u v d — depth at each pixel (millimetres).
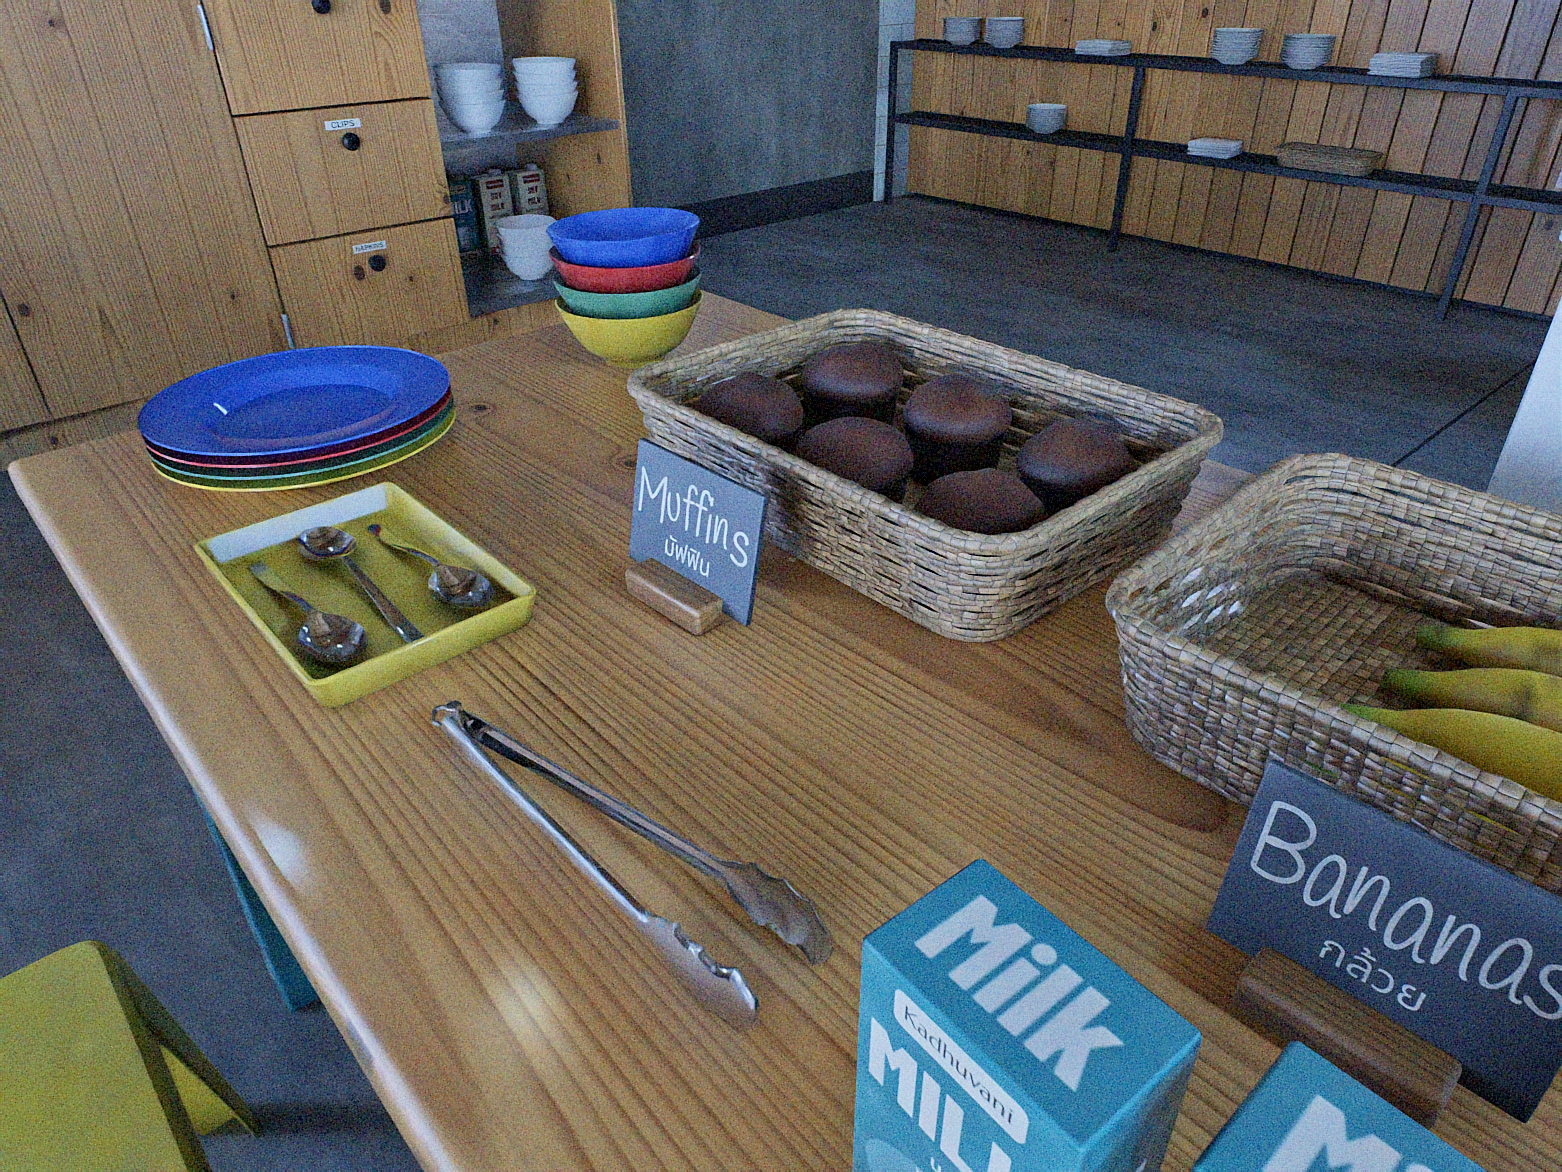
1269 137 2967
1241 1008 327
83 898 1071
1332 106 2819
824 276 3065
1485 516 486
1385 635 499
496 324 2529
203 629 520
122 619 528
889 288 2953
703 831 399
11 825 1161
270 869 385
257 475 610
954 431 607
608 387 802
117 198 1839
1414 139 2705
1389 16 2648
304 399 705
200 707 466
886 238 3457
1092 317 2711
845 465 556
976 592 482
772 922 355
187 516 624
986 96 3607
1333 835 311
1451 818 338
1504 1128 297
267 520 577
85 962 670
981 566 465
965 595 482
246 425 667
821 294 2907
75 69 1732
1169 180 3230
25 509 1820
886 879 378
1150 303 2813
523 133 2347
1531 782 384
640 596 535
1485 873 284
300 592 542
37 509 638
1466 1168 185
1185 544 452
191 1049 772
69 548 593
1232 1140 189
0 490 1885
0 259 1761
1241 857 333
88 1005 643
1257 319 2687
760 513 481
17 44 1670
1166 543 448
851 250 3325
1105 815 405
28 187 1749
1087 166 3418
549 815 381
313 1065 909
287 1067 907
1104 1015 211
